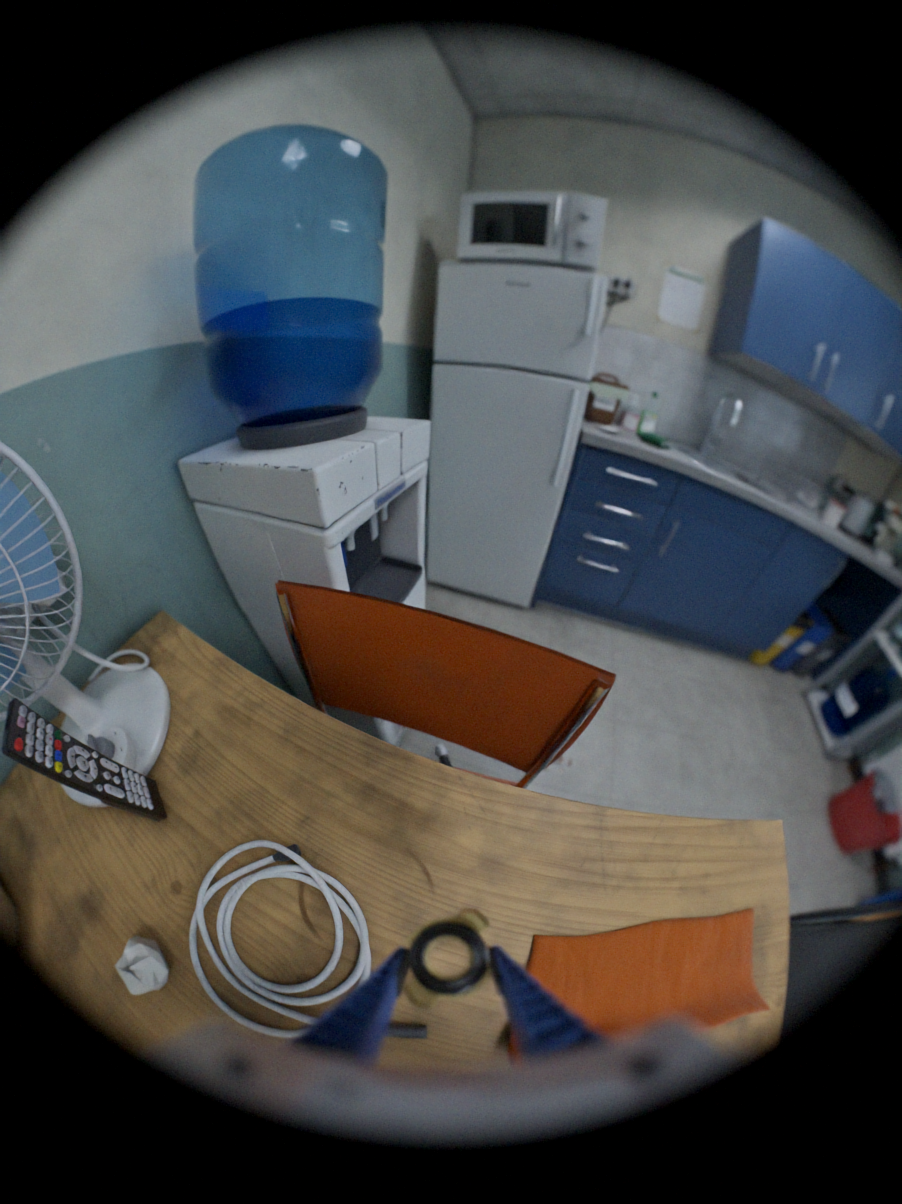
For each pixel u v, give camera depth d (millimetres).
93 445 219
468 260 644
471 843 208
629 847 193
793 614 908
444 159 461
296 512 317
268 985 82
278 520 342
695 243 542
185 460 337
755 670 1174
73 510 218
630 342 988
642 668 1220
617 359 1065
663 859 176
